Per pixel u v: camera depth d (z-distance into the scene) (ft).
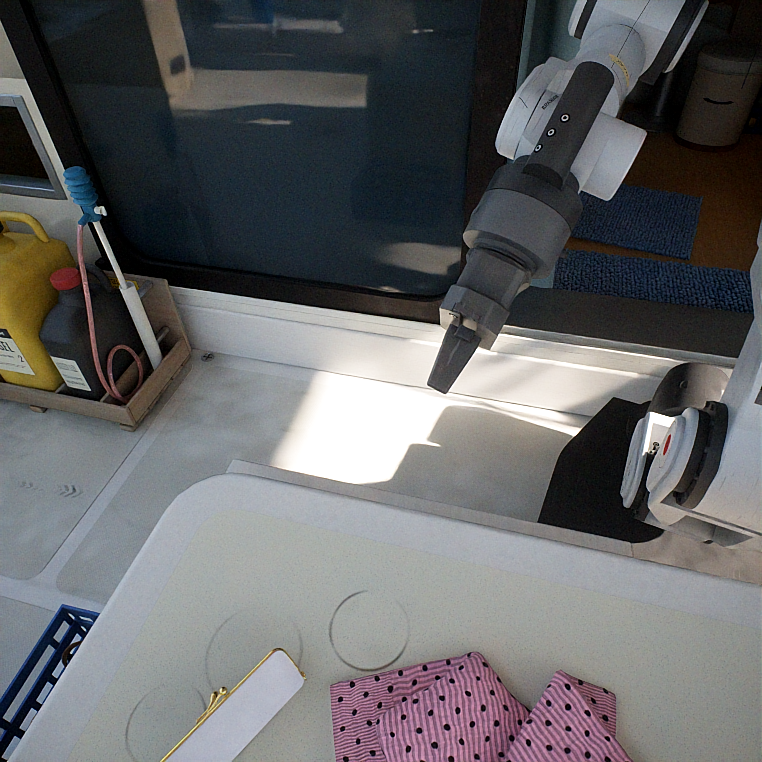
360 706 1.305
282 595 1.519
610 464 4.024
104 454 4.937
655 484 2.515
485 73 3.458
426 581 1.536
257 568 1.577
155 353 5.318
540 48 4.423
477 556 1.586
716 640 1.405
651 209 7.667
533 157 1.520
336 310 5.064
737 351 4.626
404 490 4.581
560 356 4.740
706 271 6.577
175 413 5.265
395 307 4.890
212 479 1.802
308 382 5.512
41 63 4.198
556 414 5.131
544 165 1.495
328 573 1.560
